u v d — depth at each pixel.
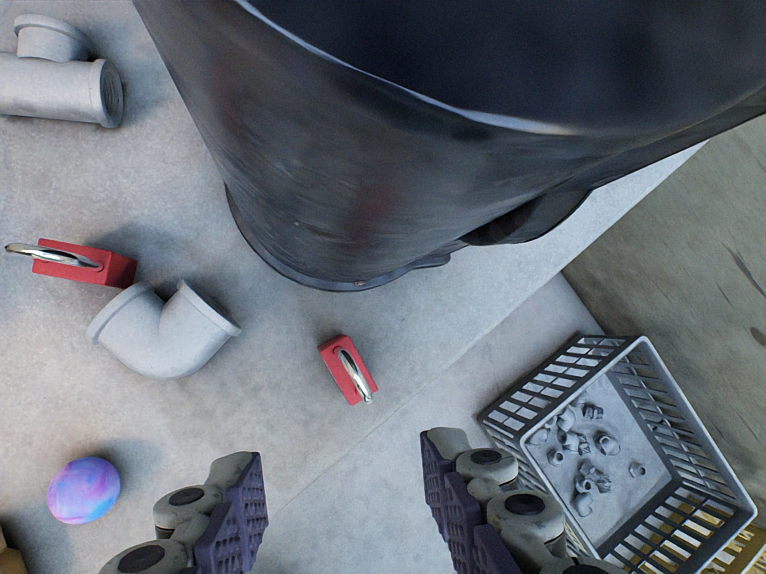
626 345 0.845
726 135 0.538
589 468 0.993
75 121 0.303
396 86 0.055
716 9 0.068
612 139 0.064
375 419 0.329
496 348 1.003
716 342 0.769
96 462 0.276
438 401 0.975
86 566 0.292
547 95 0.060
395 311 0.335
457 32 0.057
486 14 0.058
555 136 0.061
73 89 0.272
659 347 0.909
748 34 0.069
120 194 0.306
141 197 0.308
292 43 0.052
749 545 0.886
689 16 0.067
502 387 1.001
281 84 0.065
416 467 0.961
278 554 0.905
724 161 0.560
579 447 0.993
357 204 0.109
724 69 0.068
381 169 0.083
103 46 0.308
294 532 0.912
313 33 0.052
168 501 0.111
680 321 0.809
